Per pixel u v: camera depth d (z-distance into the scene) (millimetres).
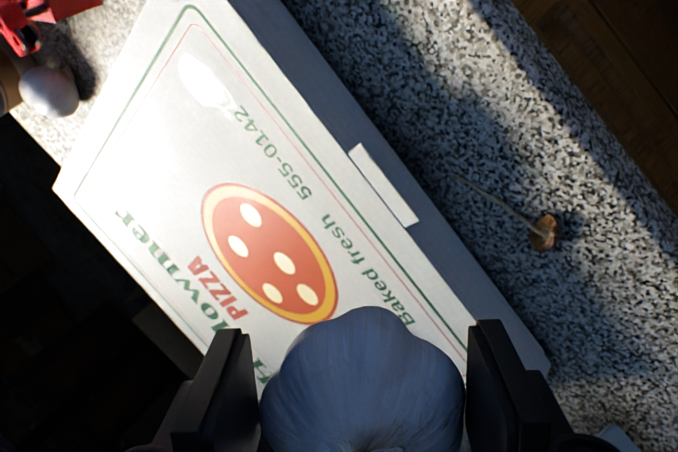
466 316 375
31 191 2950
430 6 309
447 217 391
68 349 3022
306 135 354
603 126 325
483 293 386
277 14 345
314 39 362
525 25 315
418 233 364
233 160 407
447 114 343
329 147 350
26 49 393
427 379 128
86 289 3360
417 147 369
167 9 353
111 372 3099
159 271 573
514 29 306
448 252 376
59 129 598
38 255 3287
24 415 2795
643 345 368
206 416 104
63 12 423
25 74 505
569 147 315
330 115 347
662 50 514
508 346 119
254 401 138
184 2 342
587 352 396
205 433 101
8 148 2789
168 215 499
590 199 327
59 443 2707
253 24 331
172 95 400
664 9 543
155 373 3155
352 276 413
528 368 391
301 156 368
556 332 400
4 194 3160
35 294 3593
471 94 327
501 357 115
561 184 331
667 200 394
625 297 353
